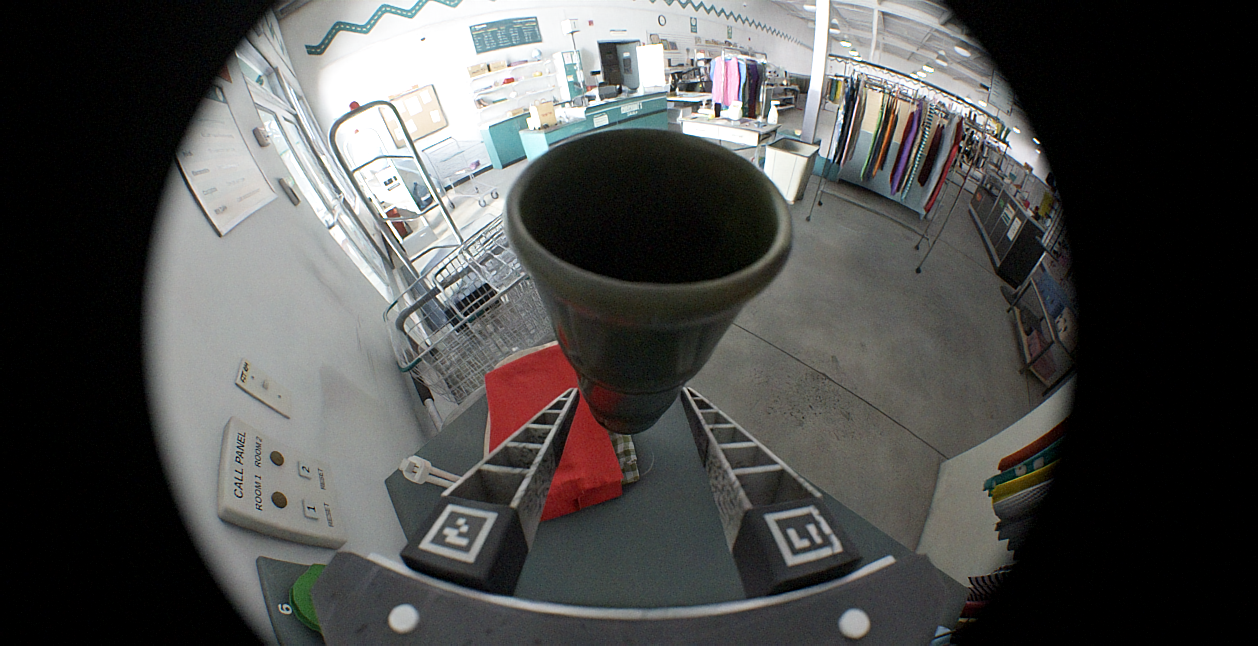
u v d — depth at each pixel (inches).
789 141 92.61
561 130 133.63
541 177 2.38
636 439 17.36
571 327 2.46
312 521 7.44
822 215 95.20
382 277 81.35
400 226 133.04
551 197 2.61
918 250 75.62
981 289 57.62
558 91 194.73
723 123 89.54
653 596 11.31
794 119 231.94
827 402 49.52
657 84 165.76
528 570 12.77
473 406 20.46
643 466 16.17
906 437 39.98
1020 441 14.04
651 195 3.24
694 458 16.01
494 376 20.14
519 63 151.80
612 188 3.11
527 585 12.19
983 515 15.21
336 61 77.32
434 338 78.21
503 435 17.36
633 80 247.33
